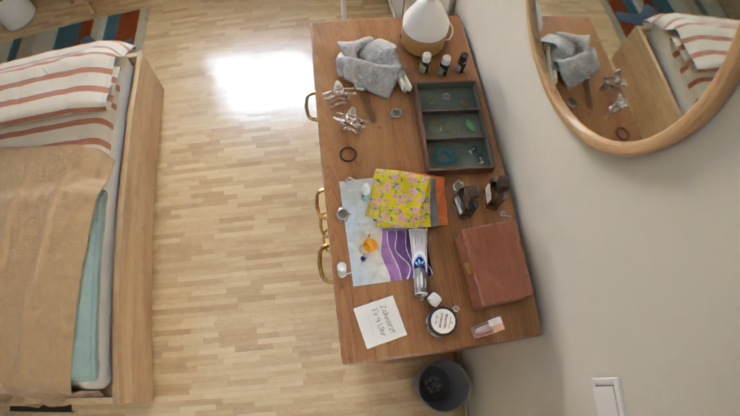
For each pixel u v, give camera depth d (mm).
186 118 2113
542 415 988
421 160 1068
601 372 729
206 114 2124
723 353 444
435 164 1059
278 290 1839
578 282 797
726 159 426
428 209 997
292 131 2106
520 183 1023
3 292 1207
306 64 2251
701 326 483
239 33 2314
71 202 1324
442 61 1108
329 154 1064
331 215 1010
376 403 1697
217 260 1872
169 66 2224
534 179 946
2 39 2295
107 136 1526
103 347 1361
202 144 2065
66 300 1218
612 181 662
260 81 2203
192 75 2206
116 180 1609
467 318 940
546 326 948
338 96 1123
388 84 1121
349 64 1098
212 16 2356
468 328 933
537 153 917
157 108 2009
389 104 1121
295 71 2232
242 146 2068
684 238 510
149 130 1894
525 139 967
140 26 2315
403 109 1117
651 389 586
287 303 1822
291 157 2057
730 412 427
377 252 983
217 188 1988
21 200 1320
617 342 677
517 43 937
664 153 533
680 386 521
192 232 1910
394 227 997
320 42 1185
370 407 1690
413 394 1714
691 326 502
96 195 1362
